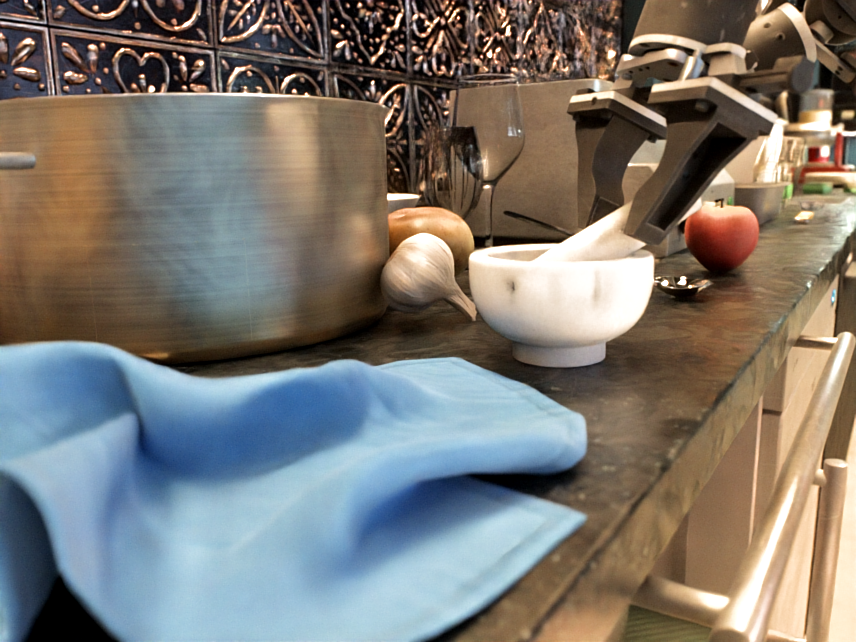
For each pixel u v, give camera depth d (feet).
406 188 4.097
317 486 0.670
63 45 2.385
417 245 1.624
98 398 0.852
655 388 1.177
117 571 0.636
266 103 1.353
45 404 0.814
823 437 1.372
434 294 1.642
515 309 1.242
